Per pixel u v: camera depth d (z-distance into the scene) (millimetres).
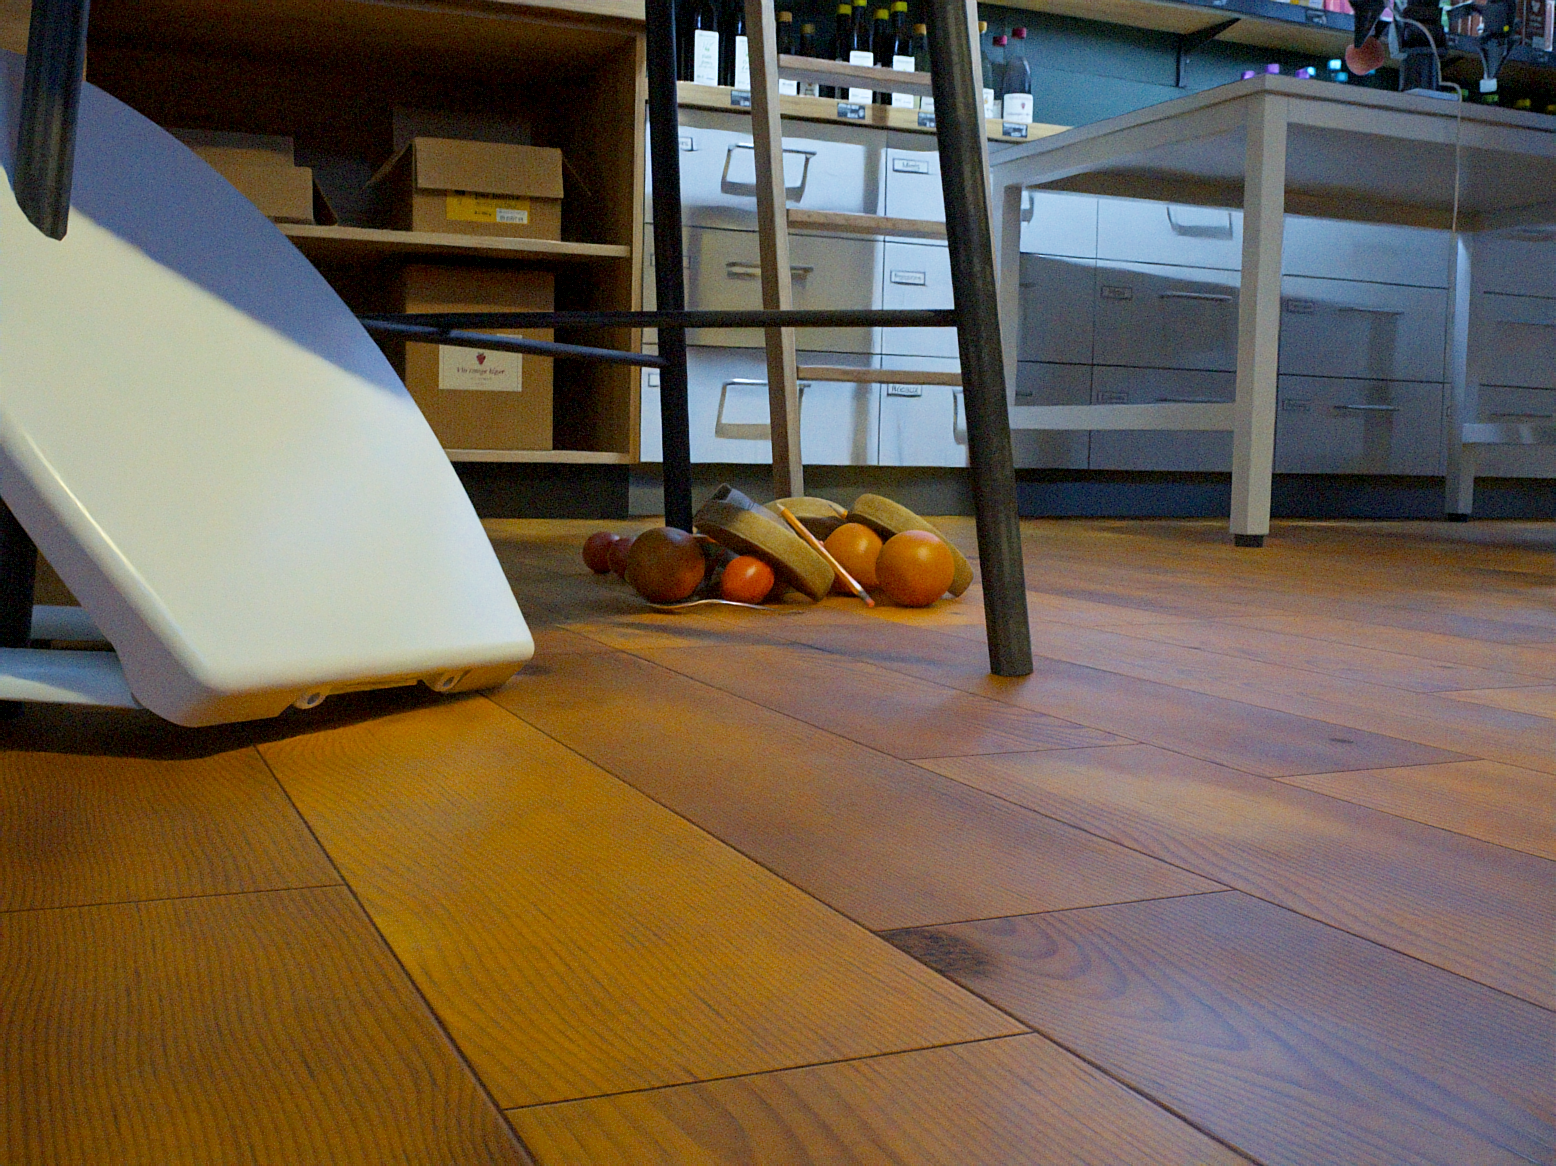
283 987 440
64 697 737
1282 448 3688
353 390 984
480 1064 390
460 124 3088
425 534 940
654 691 971
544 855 587
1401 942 503
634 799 681
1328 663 1167
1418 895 557
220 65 3076
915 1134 356
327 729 822
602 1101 370
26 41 2447
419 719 858
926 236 2882
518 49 2971
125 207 914
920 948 489
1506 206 3533
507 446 2978
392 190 3025
